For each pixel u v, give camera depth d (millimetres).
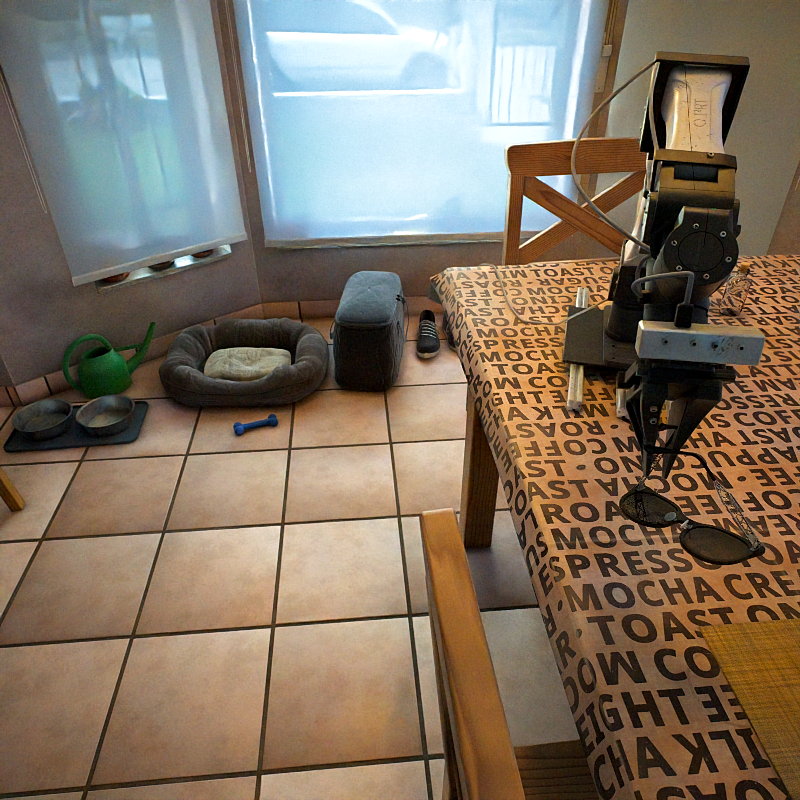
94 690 1393
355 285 2380
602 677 593
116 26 1916
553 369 1037
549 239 1821
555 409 946
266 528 1785
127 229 2206
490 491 1599
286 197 2461
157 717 1343
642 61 2224
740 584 682
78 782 1238
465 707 419
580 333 1082
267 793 1221
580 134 679
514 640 1491
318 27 2137
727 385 997
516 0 2141
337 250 2648
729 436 892
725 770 527
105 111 1999
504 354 1074
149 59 2015
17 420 2122
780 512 770
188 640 1494
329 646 1480
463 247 2688
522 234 2628
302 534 1766
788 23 1972
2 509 1850
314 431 2148
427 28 2167
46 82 1865
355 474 1969
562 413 937
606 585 681
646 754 536
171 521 1809
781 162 2165
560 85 2309
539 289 1284
